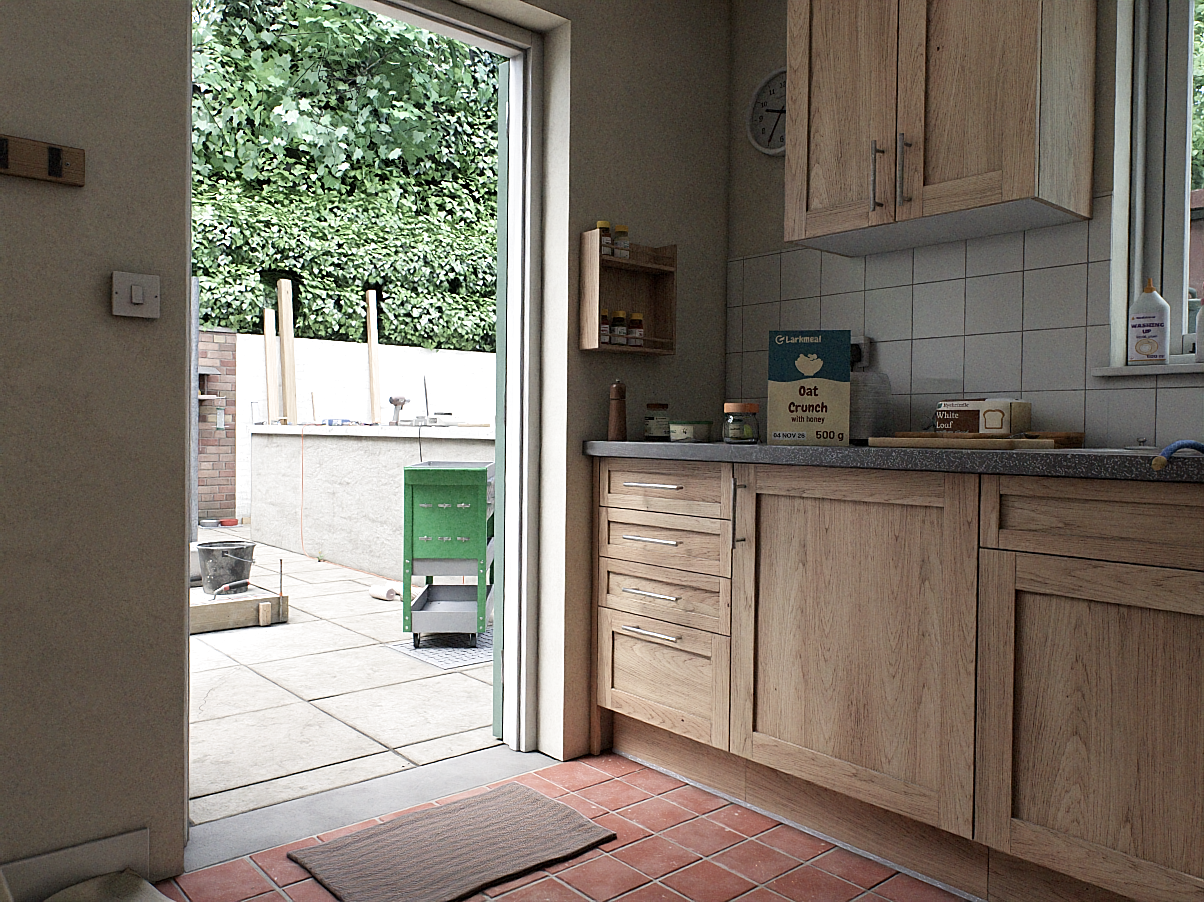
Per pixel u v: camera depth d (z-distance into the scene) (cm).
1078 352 214.8
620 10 265.1
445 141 1109.1
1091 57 209.8
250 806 223.9
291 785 237.8
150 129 182.9
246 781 239.9
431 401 1005.0
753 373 289.5
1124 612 155.7
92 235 176.4
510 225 267.6
